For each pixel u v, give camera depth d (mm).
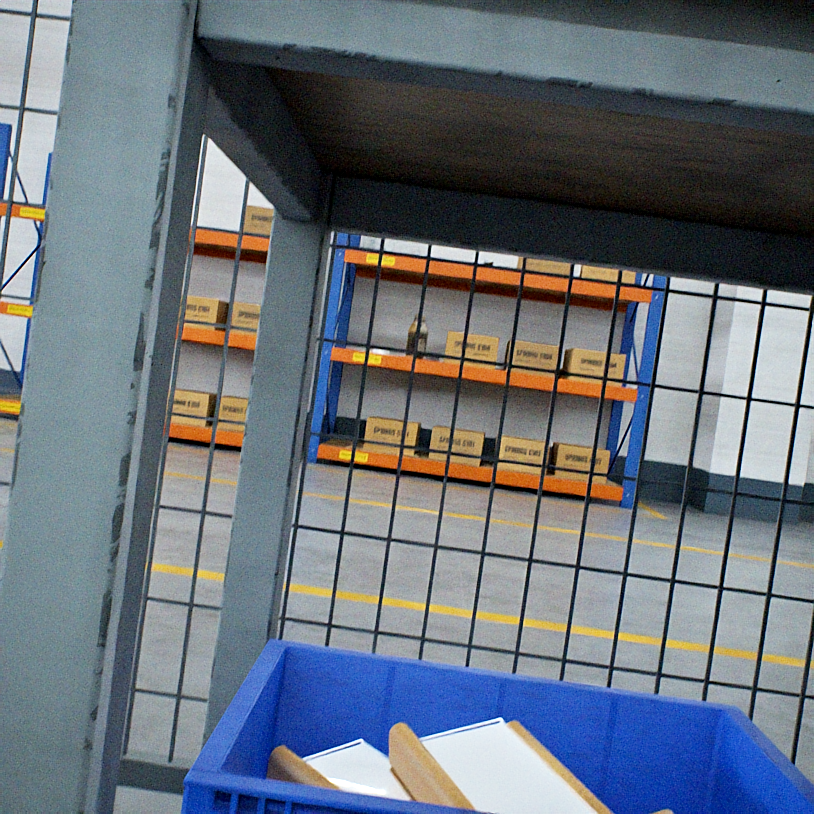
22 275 6753
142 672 1680
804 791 650
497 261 6617
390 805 541
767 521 6169
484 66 401
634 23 398
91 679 404
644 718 814
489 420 6645
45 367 401
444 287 6536
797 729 998
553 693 815
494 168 780
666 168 705
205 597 2259
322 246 878
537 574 3161
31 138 6727
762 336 6143
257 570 885
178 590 2290
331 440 6332
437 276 6389
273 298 878
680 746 814
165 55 396
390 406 6670
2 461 4056
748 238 870
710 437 6273
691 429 6590
